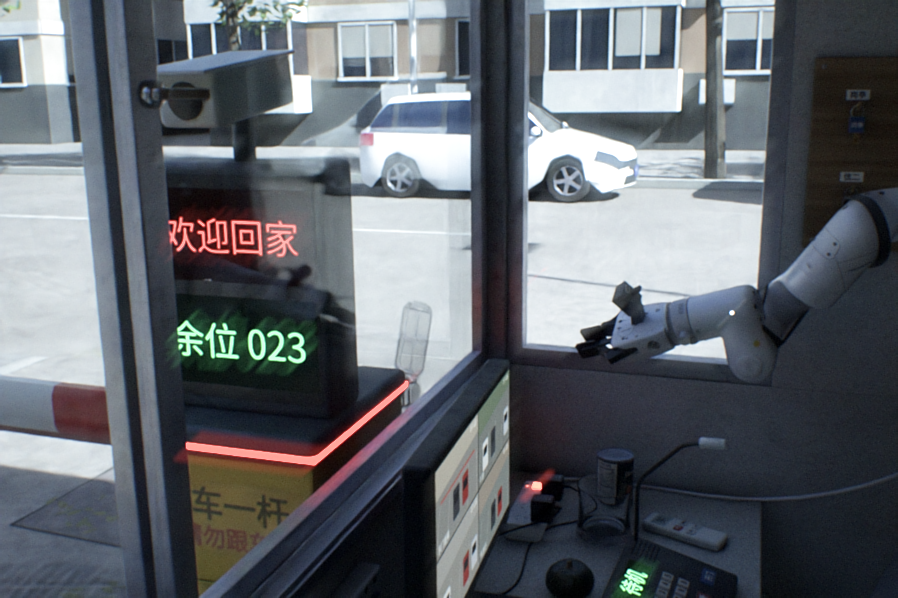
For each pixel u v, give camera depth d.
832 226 1.302
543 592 1.382
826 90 1.495
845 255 1.288
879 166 1.494
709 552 1.496
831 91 1.493
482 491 1.242
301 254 1.203
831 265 1.305
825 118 1.504
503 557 1.486
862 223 1.266
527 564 1.464
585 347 1.560
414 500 1.003
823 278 1.318
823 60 1.487
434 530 1.019
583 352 1.561
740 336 1.412
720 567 1.448
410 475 0.998
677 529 1.536
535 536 1.526
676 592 1.302
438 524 1.031
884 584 1.361
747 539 1.537
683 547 1.513
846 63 1.477
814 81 1.499
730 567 1.448
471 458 1.171
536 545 1.524
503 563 1.467
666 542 1.530
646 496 1.703
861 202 1.295
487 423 1.253
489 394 1.258
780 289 1.446
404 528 1.015
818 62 1.490
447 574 1.081
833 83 1.489
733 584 1.359
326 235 1.197
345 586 1.115
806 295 1.340
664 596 1.285
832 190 1.524
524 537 1.532
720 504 1.668
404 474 1.000
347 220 1.256
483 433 1.232
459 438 1.105
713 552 1.496
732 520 1.606
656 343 1.481
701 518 1.614
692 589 1.324
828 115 1.502
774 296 1.468
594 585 1.400
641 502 1.679
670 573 1.352
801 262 1.345
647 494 1.712
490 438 1.276
